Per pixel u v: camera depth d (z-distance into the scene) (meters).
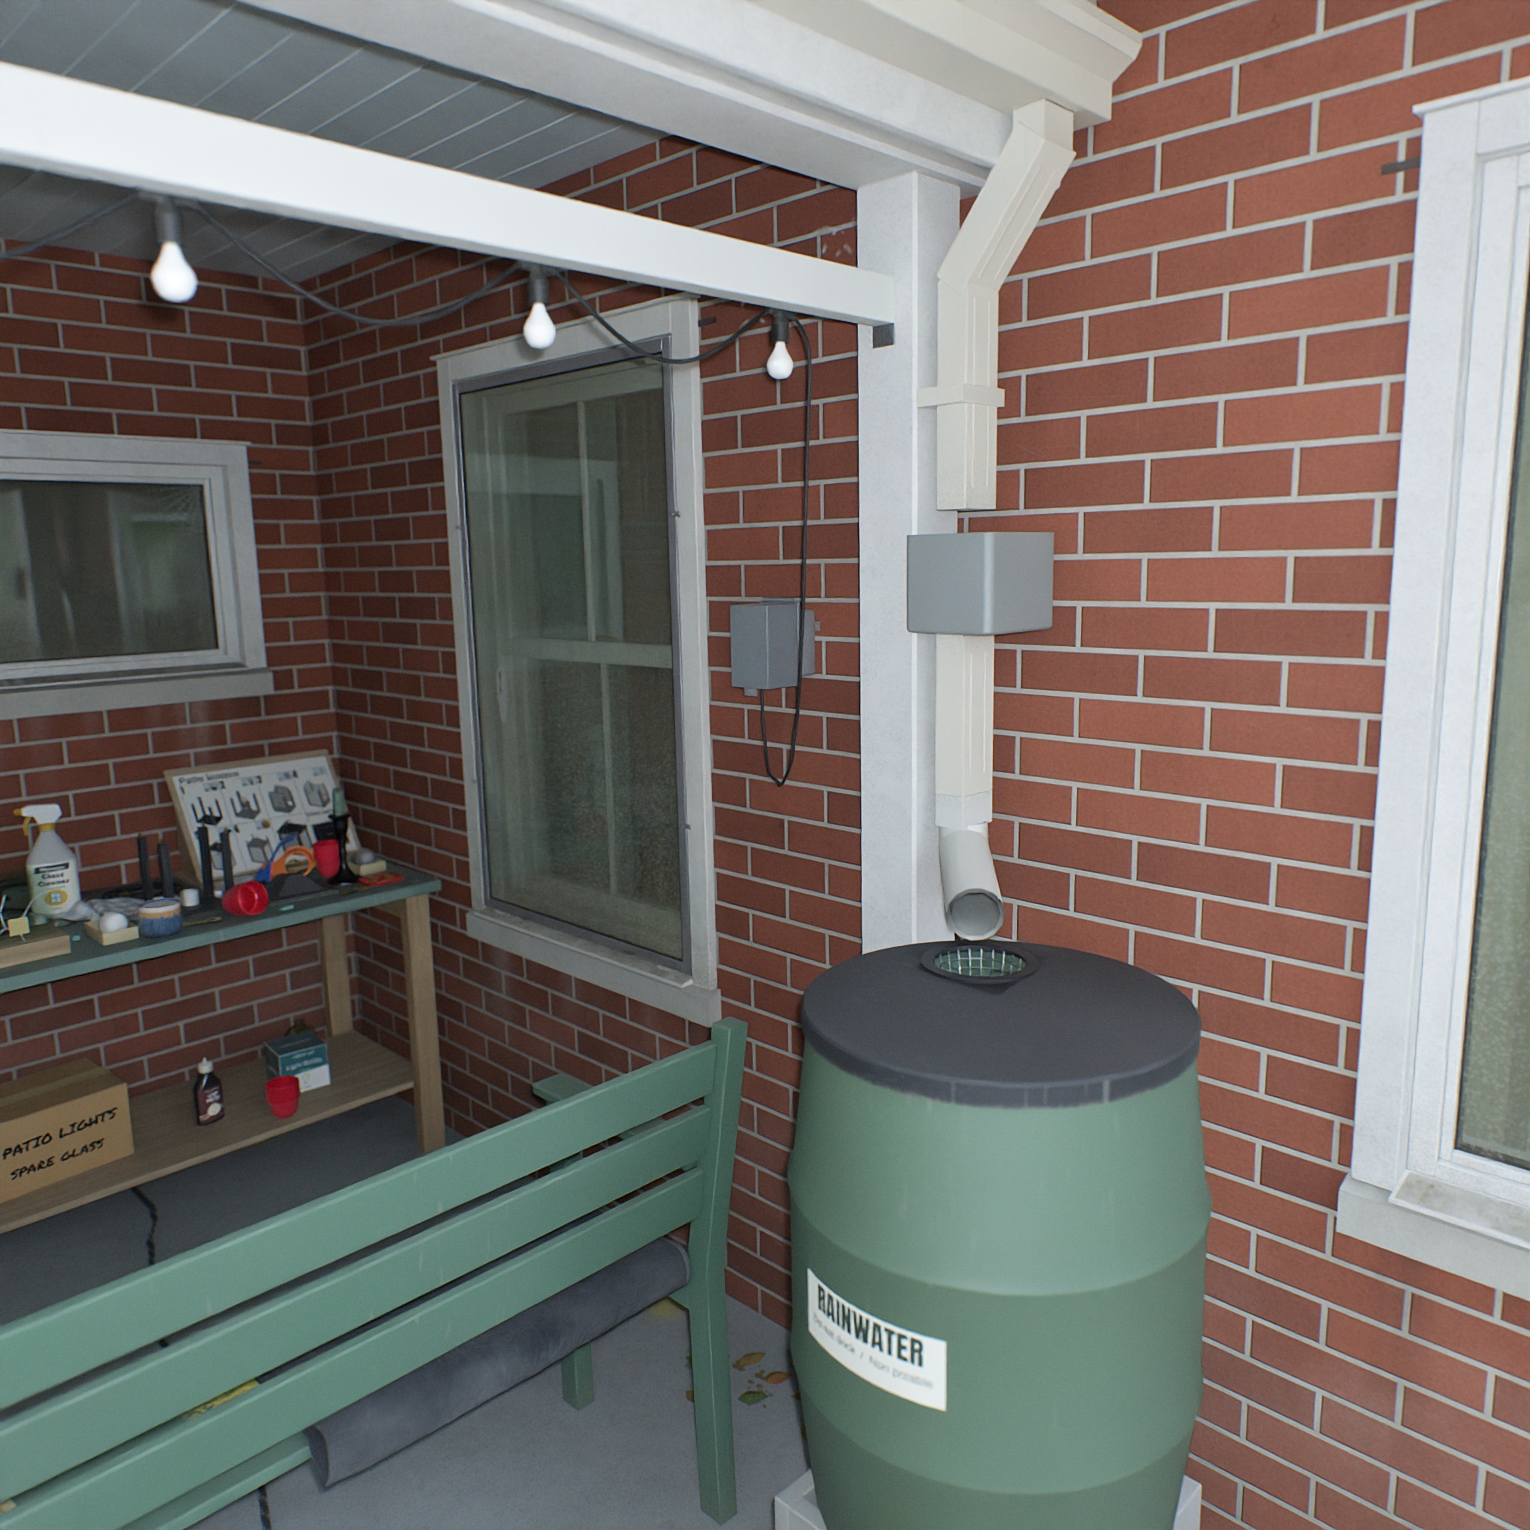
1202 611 1.637
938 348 1.692
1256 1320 1.724
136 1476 1.294
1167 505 1.651
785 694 2.216
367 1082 3.224
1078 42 1.503
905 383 1.719
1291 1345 1.692
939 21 1.340
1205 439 1.601
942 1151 1.235
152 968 3.234
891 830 1.853
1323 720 1.544
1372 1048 1.535
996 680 1.887
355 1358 1.467
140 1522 1.430
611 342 2.392
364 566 3.278
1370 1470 1.636
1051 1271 1.223
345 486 3.292
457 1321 1.574
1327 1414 1.668
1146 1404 1.284
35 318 2.880
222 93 1.985
